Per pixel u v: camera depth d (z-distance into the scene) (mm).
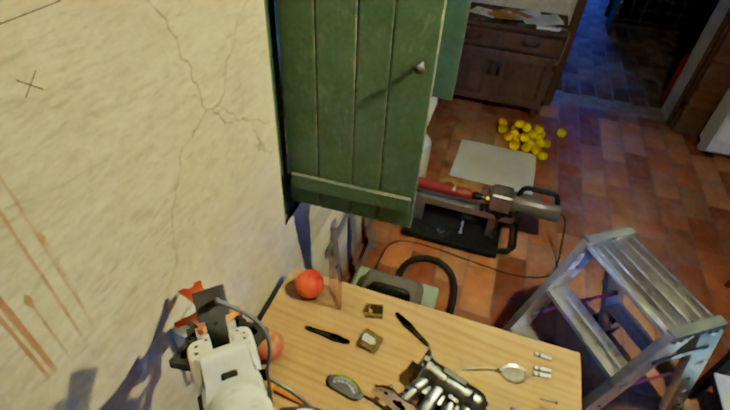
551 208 2350
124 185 706
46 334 632
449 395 1083
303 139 1219
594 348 1561
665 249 2660
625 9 5151
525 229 2744
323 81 1088
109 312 744
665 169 3253
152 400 931
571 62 4559
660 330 1374
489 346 1252
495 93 3641
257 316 1369
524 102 3608
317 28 1008
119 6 616
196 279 979
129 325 801
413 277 2440
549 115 3764
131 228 745
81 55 578
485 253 2538
